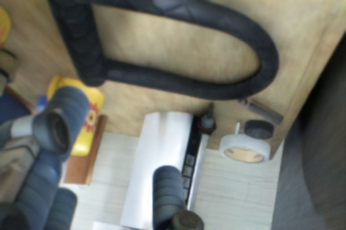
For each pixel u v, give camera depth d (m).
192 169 0.492
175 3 0.227
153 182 0.147
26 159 0.074
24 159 0.073
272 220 0.638
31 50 0.347
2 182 0.065
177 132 0.484
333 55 0.359
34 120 0.081
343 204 0.253
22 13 0.274
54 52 0.350
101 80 0.357
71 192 0.150
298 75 0.337
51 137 0.082
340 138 0.288
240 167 0.678
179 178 0.150
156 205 0.135
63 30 0.250
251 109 0.405
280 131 0.503
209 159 0.676
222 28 0.247
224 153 0.594
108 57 0.353
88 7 0.238
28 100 0.515
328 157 0.317
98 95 0.451
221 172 0.674
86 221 0.639
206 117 0.461
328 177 0.306
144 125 0.514
